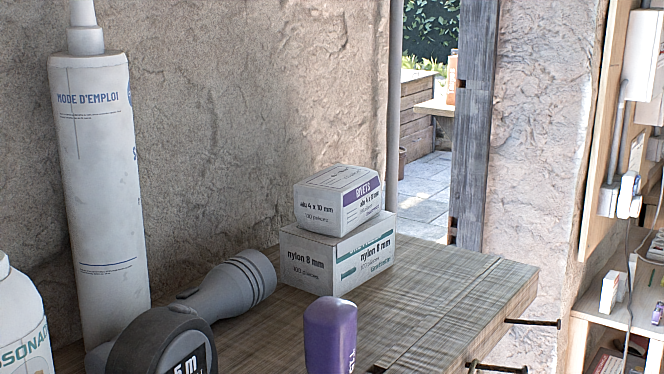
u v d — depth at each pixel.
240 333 0.505
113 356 0.378
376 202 0.598
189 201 0.562
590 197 1.775
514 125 1.804
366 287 0.578
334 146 0.738
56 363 0.467
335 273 0.549
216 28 0.553
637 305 1.970
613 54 1.679
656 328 1.843
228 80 0.571
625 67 1.779
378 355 0.476
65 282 0.481
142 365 0.369
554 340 1.906
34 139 0.436
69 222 0.445
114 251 0.444
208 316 0.490
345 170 0.596
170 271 0.565
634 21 1.737
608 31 1.641
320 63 0.687
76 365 0.464
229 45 0.567
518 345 1.965
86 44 0.412
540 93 1.740
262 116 0.616
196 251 0.585
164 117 0.520
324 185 0.554
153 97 0.508
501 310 0.541
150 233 0.535
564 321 1.910
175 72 0.523
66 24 0.439
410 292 0.569
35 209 0.442
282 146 0.651
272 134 0.635
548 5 1.671
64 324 0.486
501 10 1.741
